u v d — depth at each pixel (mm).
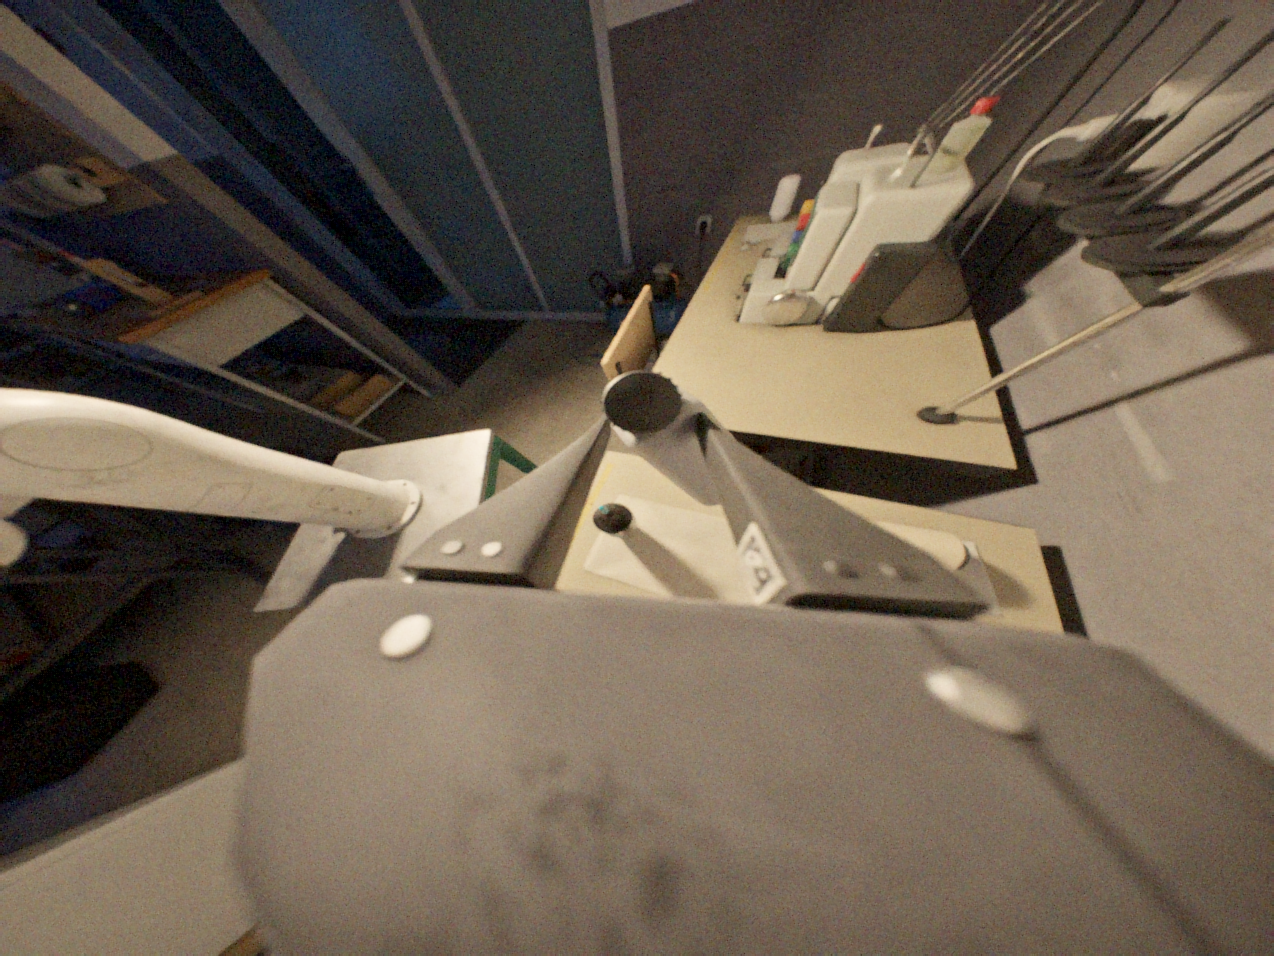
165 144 764
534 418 1573
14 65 609
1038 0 659
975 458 361
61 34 1251
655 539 370
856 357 491
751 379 503
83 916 478
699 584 332
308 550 409
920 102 828
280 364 1781
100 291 1100
